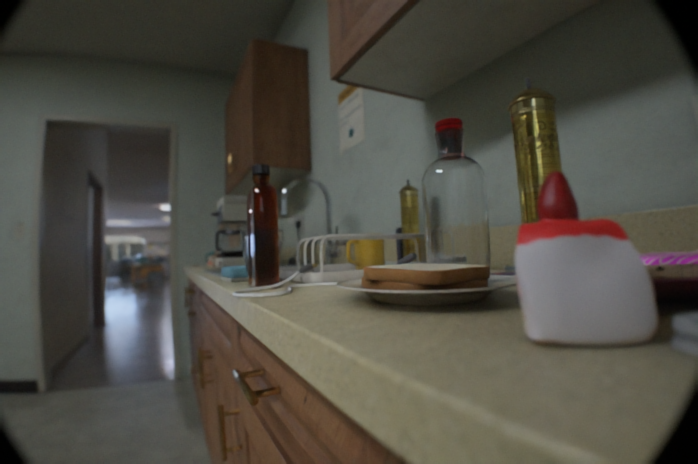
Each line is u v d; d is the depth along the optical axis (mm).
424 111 1036
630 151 544
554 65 665
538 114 372
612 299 158
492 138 816
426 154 1030
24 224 2223
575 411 97
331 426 303
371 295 348
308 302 374
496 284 338
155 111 2716
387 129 1212
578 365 136
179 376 2630
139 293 9544
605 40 566
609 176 579
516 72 748
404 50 762
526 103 378
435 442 121
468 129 883
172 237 2699
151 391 2346
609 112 573
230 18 2234
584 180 622
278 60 1802
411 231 953
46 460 1333
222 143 2953
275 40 2481
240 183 2108
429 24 667
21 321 2163
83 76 2470
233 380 743
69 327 3055
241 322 444
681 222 459
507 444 94
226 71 2931
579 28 609
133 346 3618
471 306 305
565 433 85
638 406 92
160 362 3053
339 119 1542
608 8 551
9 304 2134
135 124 2629
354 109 1418
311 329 239
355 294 429
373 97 1292
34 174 2270
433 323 243
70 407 1983
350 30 796
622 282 160
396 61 808
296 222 1957
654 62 491
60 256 2868
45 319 2335
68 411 1921
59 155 2799
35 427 1641
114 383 2474
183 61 2713
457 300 310
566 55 639
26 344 2162
